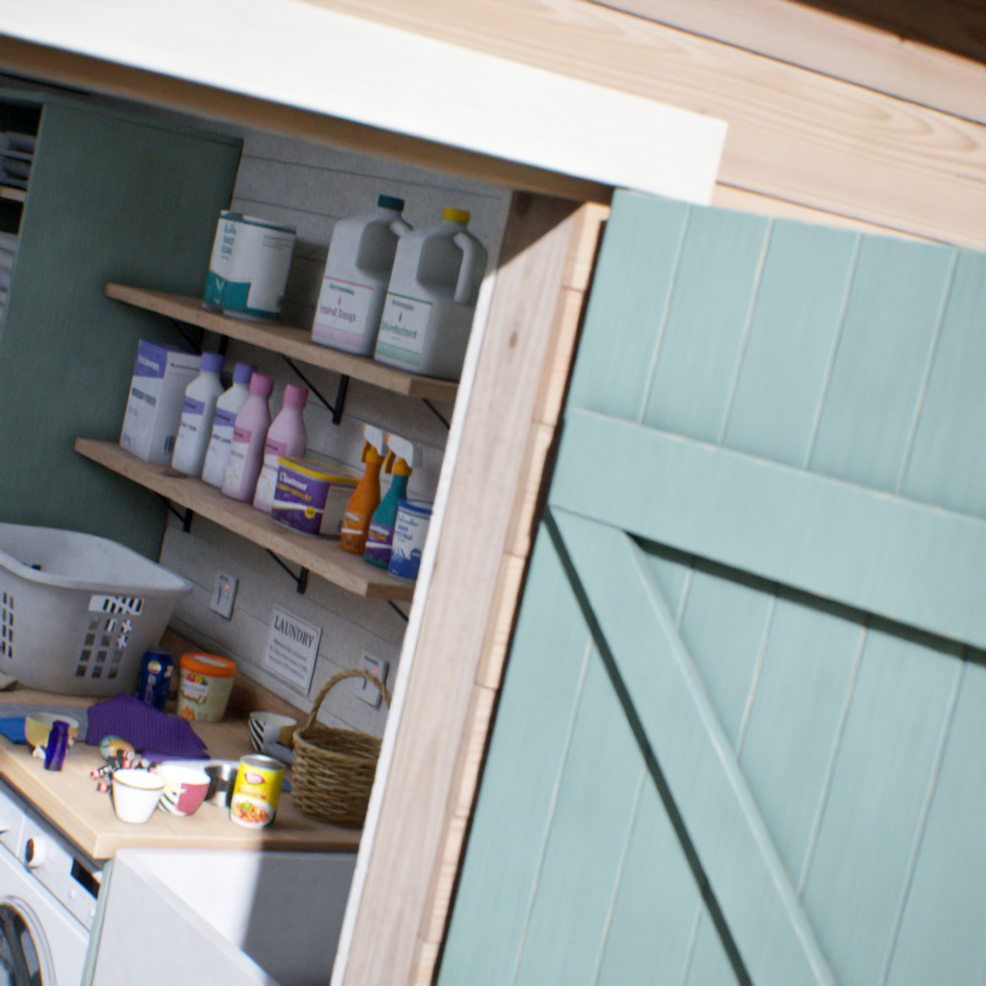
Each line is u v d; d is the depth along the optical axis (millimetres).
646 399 1813
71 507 4496
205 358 4229
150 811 3322
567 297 1908
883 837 1604
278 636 4136
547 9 1829
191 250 4511
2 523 4381
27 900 3567
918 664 1592
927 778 1579
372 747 3684
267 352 4321
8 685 3969
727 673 1725
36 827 3559
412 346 3478
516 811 1890
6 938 3503
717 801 1703
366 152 1858
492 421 1987
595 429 1828
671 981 1745
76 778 3495
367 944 2067
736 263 1749
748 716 1707
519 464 1942
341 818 3541
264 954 3394
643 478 1783
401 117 1736
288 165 4337
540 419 1922
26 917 3524
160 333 4516
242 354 4414
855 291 1659
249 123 1772
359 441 3971
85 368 4442
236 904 3346
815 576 1645
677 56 1913
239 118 1717
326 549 3647
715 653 1736
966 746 1556
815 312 1686
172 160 4442
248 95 1697
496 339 1997
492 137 1786
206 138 4472
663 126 1878
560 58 1846
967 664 1561
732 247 1753
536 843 1869
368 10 1736
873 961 1602
